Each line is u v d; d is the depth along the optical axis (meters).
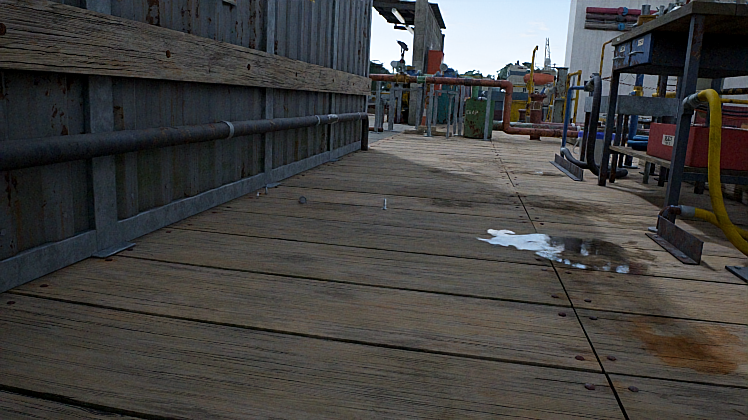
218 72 1.892
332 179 2.905
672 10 2.354
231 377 0.833
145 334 0.960
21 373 0.798
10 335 0.917
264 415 0.738
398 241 1.700
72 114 1.285
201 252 1.471
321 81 3.187
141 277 1.254
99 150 1.247
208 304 1.117
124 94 1.457
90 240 1.367
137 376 0.817
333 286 1.269
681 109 2.018
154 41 1.489
